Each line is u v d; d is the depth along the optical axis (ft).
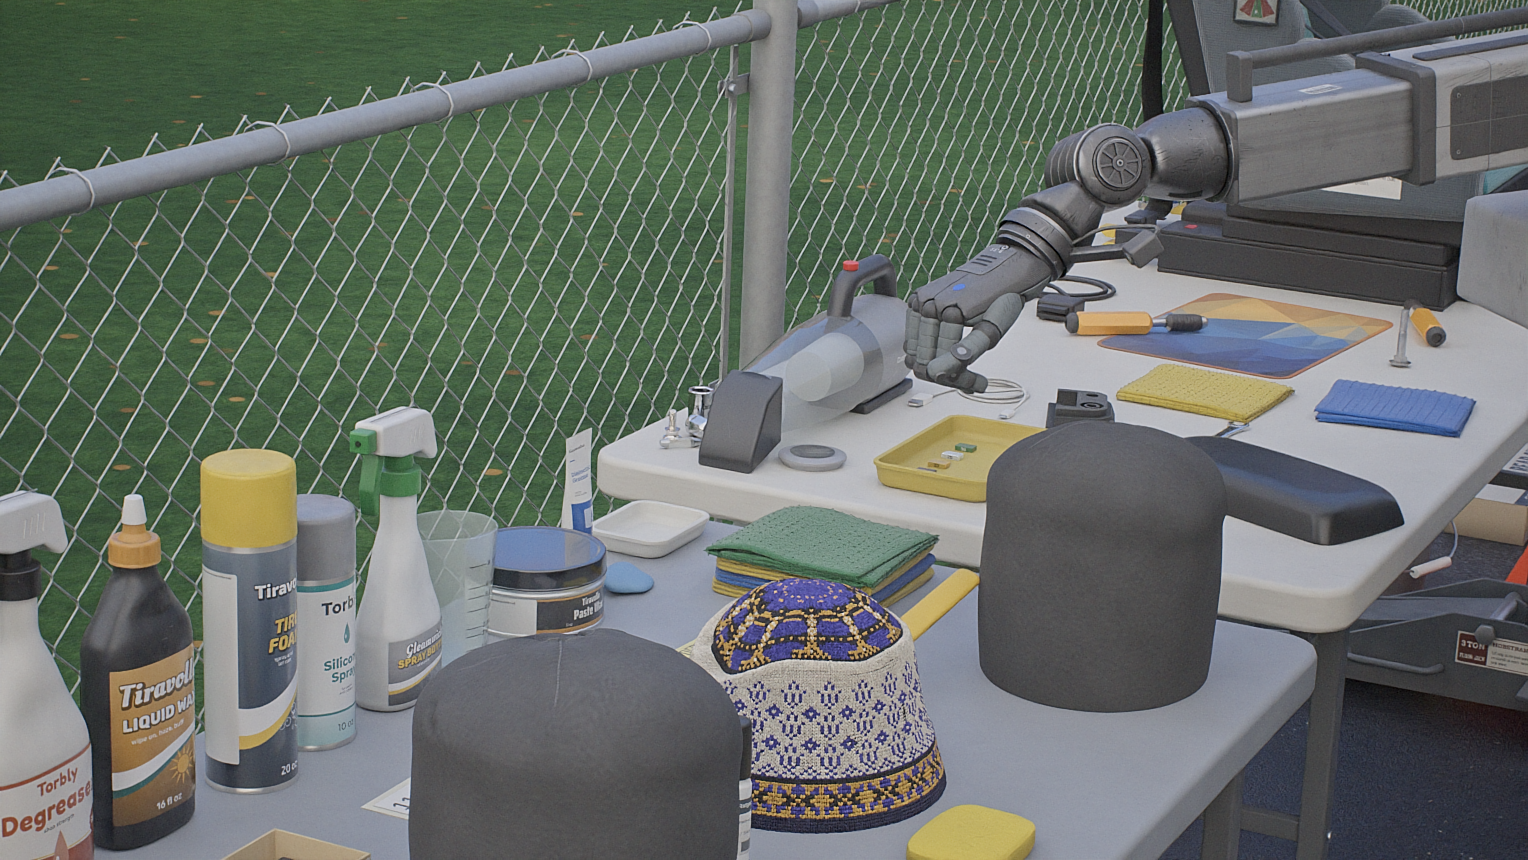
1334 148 7.668
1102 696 7.310
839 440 9.571
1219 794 7.662
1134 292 11.763
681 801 5.617
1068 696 7.324
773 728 6.577
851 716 6.591
